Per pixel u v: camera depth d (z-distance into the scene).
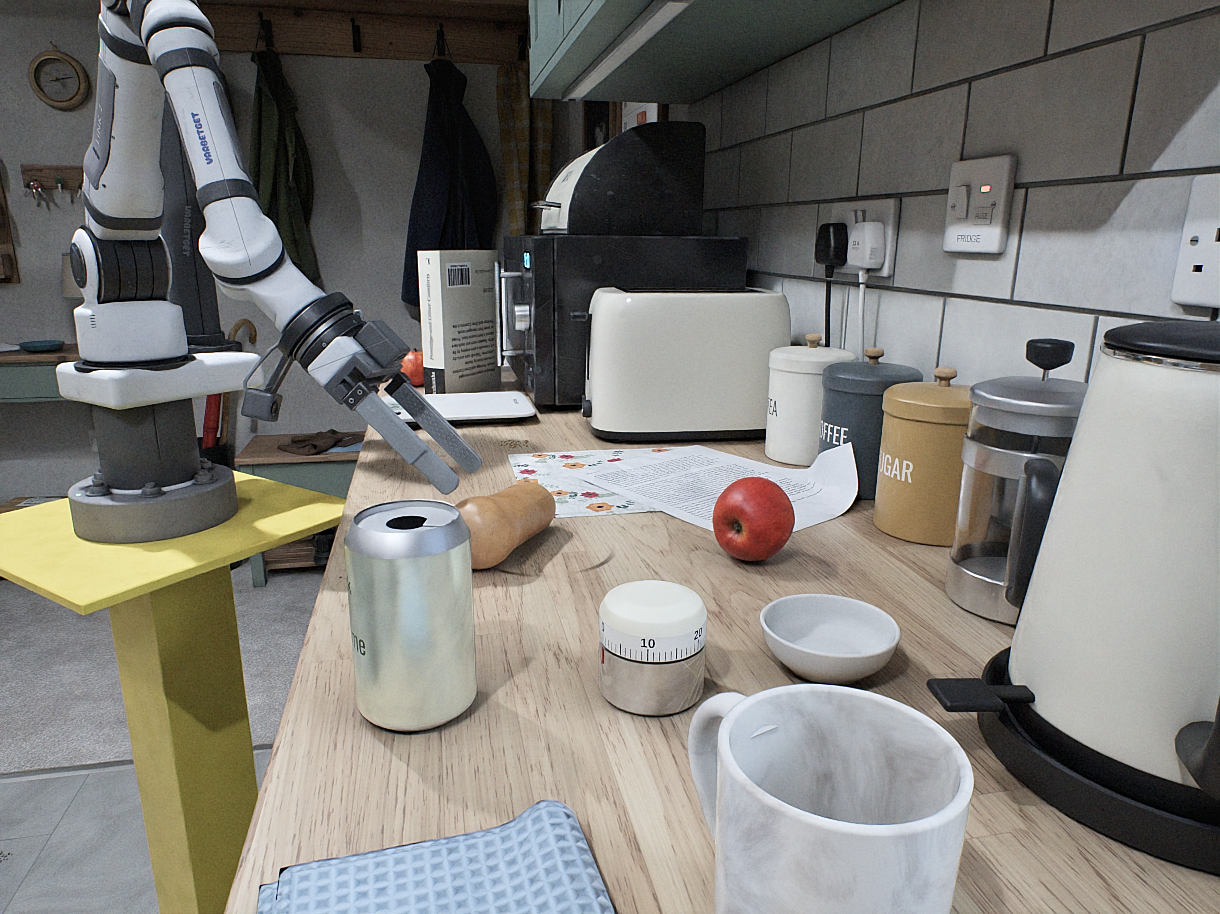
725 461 0.976
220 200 0.647
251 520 0.954
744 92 1.330
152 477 0.902
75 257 0.850
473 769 0.412
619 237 1.181
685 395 1.043
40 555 0.846
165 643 0.937
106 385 0.841
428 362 1.318
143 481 0.899
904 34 0.888
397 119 2.834
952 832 0.245
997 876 0.346
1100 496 0.376
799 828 0.242
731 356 1.039
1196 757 0.318
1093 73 0.642
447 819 0.377
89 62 2.603
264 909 0.317
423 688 0.430
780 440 0.969
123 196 0.806
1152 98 0.591
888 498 0.734
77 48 2.587
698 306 1.020
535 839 0.344
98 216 0.816
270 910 0.316
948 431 0.687
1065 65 0.669
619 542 0.718
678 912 0.326
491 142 2.917
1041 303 0.710
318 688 0.484
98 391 0.852
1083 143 0.655
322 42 2.708
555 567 0.663
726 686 0.490
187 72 0.655
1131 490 0.361
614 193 1.221
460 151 2.790
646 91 1.469
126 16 0.711
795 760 0.317
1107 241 0.637
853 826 0.237
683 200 1.245
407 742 0.434
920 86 0.863
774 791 0.318
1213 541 0.339
